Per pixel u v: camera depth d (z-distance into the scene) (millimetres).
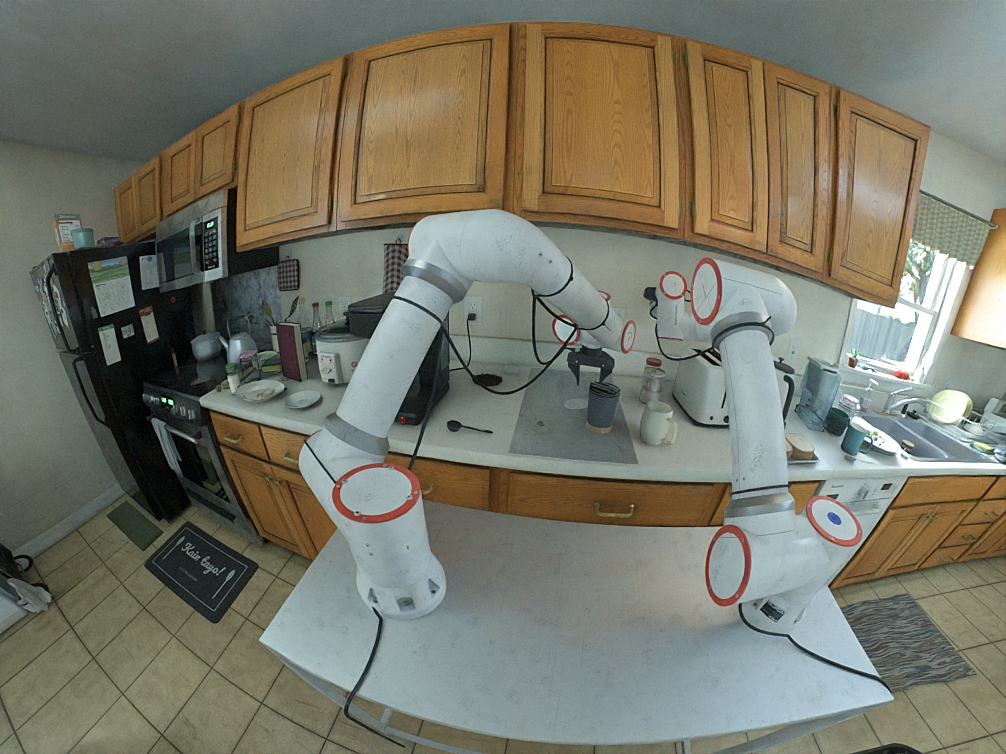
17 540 616
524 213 894
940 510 633
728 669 295
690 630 381
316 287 1406
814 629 301
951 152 507
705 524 849
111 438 953
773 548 291
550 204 854
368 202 925
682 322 831
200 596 949
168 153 866
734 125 624
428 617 431
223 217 935
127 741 346
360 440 468
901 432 878
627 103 679
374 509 369
